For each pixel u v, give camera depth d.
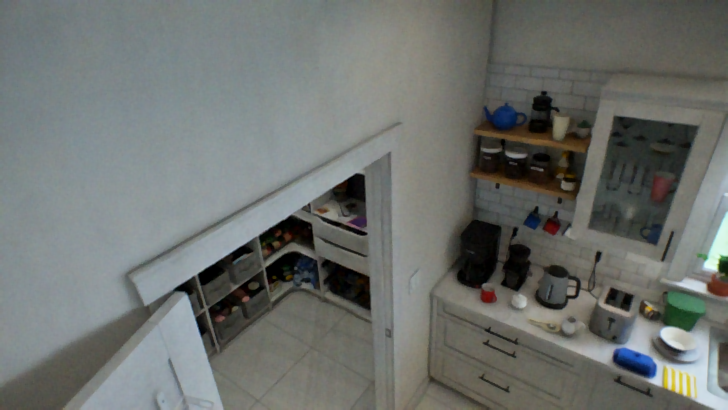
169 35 0.968
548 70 2.359
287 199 1.398
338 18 1.401
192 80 1.041
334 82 1.466
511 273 2.743
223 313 3.607
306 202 1.480
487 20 2.373
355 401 3.115
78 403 0.852
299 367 3.407
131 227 1.011
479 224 2.763
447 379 3.042
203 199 1.155
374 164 1.929
